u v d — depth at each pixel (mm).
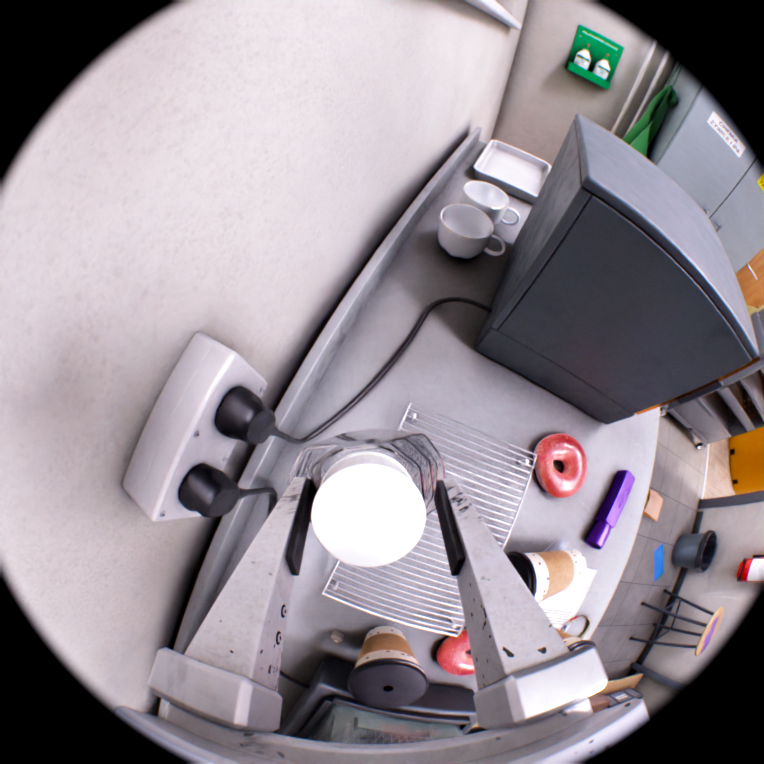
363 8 86
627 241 142
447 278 448
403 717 161
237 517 284
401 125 287
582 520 328
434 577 306
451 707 180
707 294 116
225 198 141
